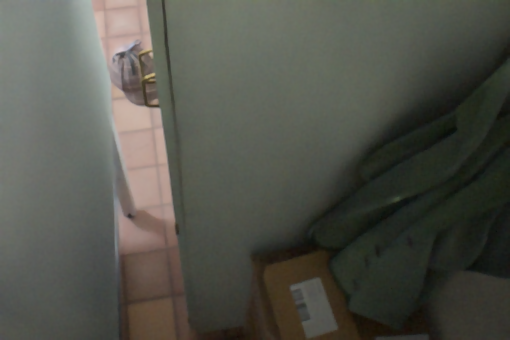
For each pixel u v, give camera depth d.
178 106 0.878
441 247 1.012
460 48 0.876
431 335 1.306
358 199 1.038
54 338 0.706
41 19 0.816
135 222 2.315
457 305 1.213
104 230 1.239
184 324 2.101
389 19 0.790
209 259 1.459
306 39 0.796
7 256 0.554
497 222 0.989
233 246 1.412
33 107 0.717
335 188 1.227
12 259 0.569
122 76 2.542
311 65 0.848
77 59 1.104
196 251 1.398
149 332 2.087
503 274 0.978
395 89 0.941
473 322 1.154
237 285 1.681
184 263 1.460
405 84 0.934
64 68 0.957
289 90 0.892
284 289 1.284
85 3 1.300
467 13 0.808
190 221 1.243
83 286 0.931
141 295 2.159
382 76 0.904
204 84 0.843
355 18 0.777
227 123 0.941
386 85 0.927
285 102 0.919
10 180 0.589
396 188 0.943
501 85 0.740
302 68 0.851
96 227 1.131
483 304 1.106
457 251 0.912
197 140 0.970
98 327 1.036
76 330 0.842
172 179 1.075
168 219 2.320
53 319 0.711
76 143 1.000
